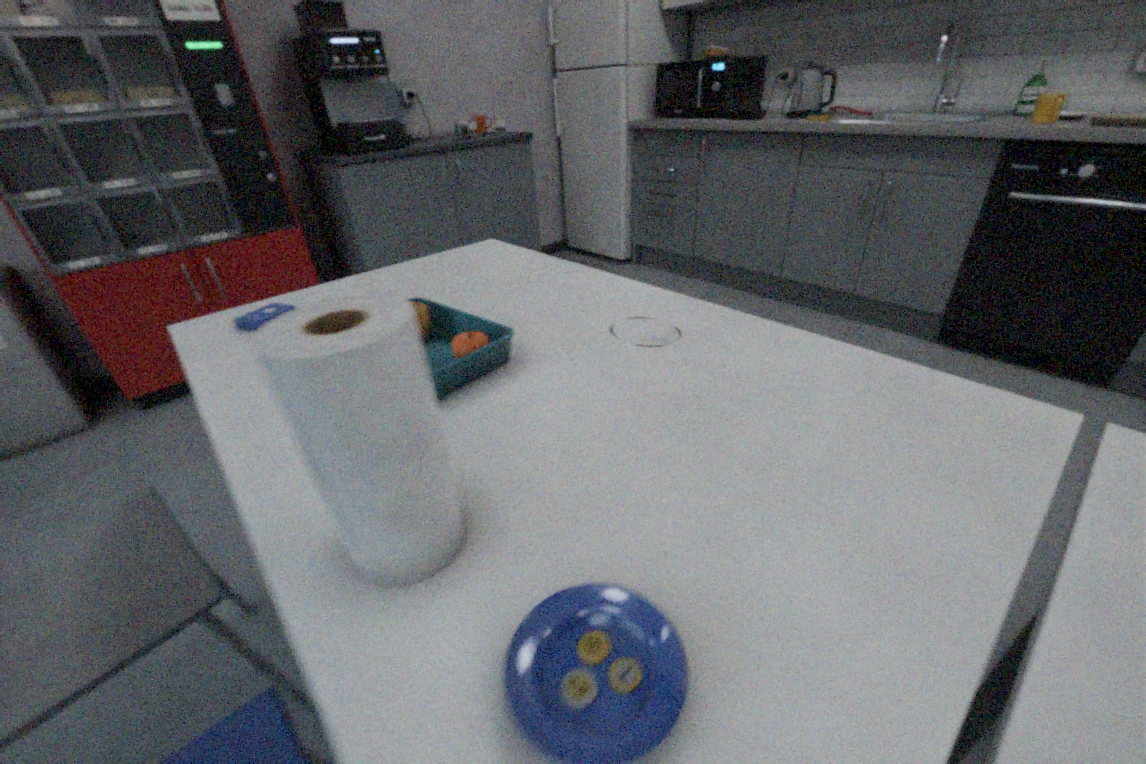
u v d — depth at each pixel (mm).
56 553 848
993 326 2026
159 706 1057
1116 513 449
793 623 378
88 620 730
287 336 334
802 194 2408
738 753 307
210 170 1961
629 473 535
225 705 1053
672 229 3086
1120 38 1826
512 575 431
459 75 2867
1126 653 342
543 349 800
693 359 744
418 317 805
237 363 820
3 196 1623
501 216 2809
